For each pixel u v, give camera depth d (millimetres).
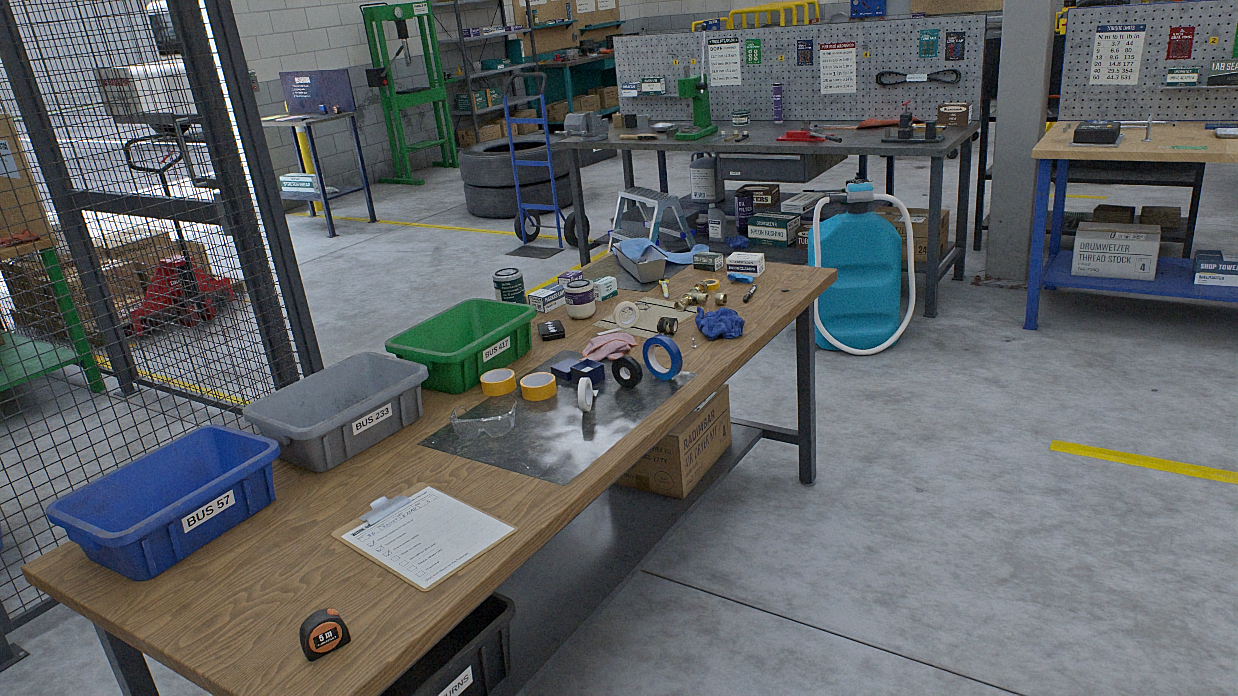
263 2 8032
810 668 2367
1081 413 3484
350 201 8652
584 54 11501
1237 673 2214
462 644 2289
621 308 2567
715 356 2351
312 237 7422
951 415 3569
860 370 4036
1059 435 3347
